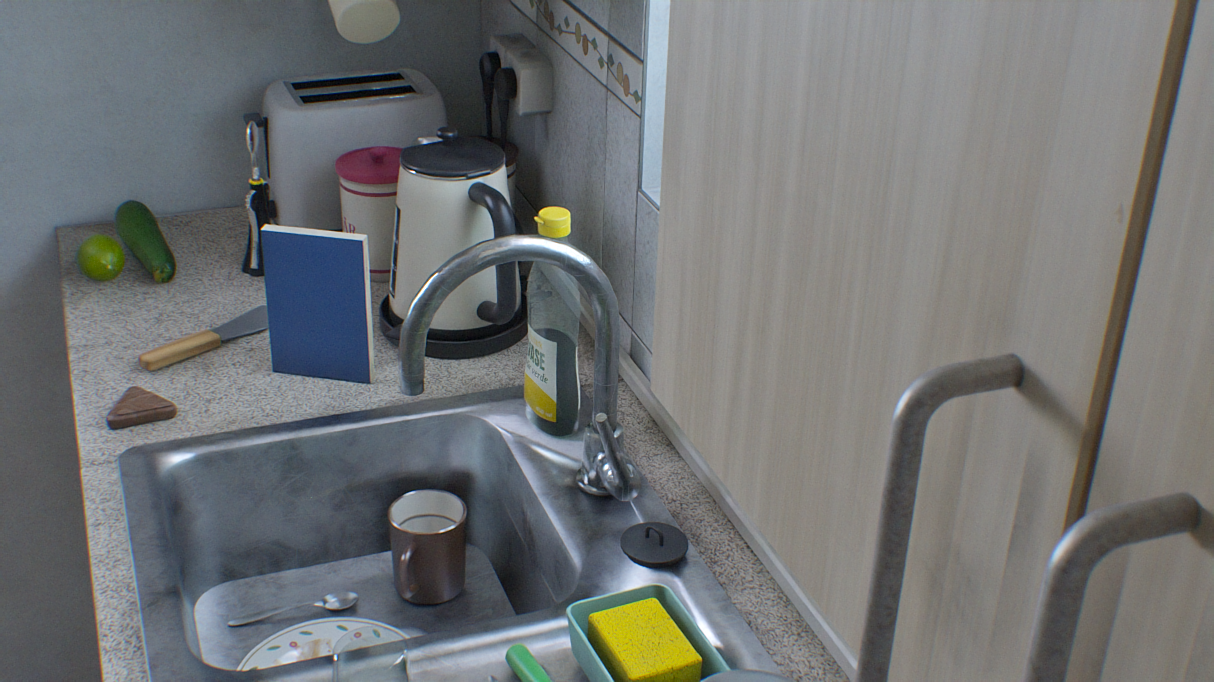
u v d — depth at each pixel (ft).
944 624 1.561
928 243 1.485
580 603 4.067
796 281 1.776
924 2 1.430
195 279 6.122
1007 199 1.347
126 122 6.451
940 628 1.570
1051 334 1.314
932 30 1.424
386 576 5.255
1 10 6.066
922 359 1.527
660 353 2.245
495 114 6.794
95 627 7.574
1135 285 1.221
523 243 4.321
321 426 5.119
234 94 6.559
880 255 1.578
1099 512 1.152
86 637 7.583
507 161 6.104
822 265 1.707
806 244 1.737
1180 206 1.136
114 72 6.336
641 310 5.336
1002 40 1.320
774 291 1.837
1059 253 1.286
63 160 6.432
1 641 7.421
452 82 6.887
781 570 4.376
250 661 4.746
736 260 1.932
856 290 1.639
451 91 6.906
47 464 7.065
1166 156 1.143
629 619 4.011
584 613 4.085
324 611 5.075
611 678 3.798
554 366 4.965
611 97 5.318
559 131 5.936
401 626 5.005
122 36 6.279
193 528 5.018
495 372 5.504
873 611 1.452
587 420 5.200
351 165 6.026
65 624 7.504
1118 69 1.181
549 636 4.183
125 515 4.633
